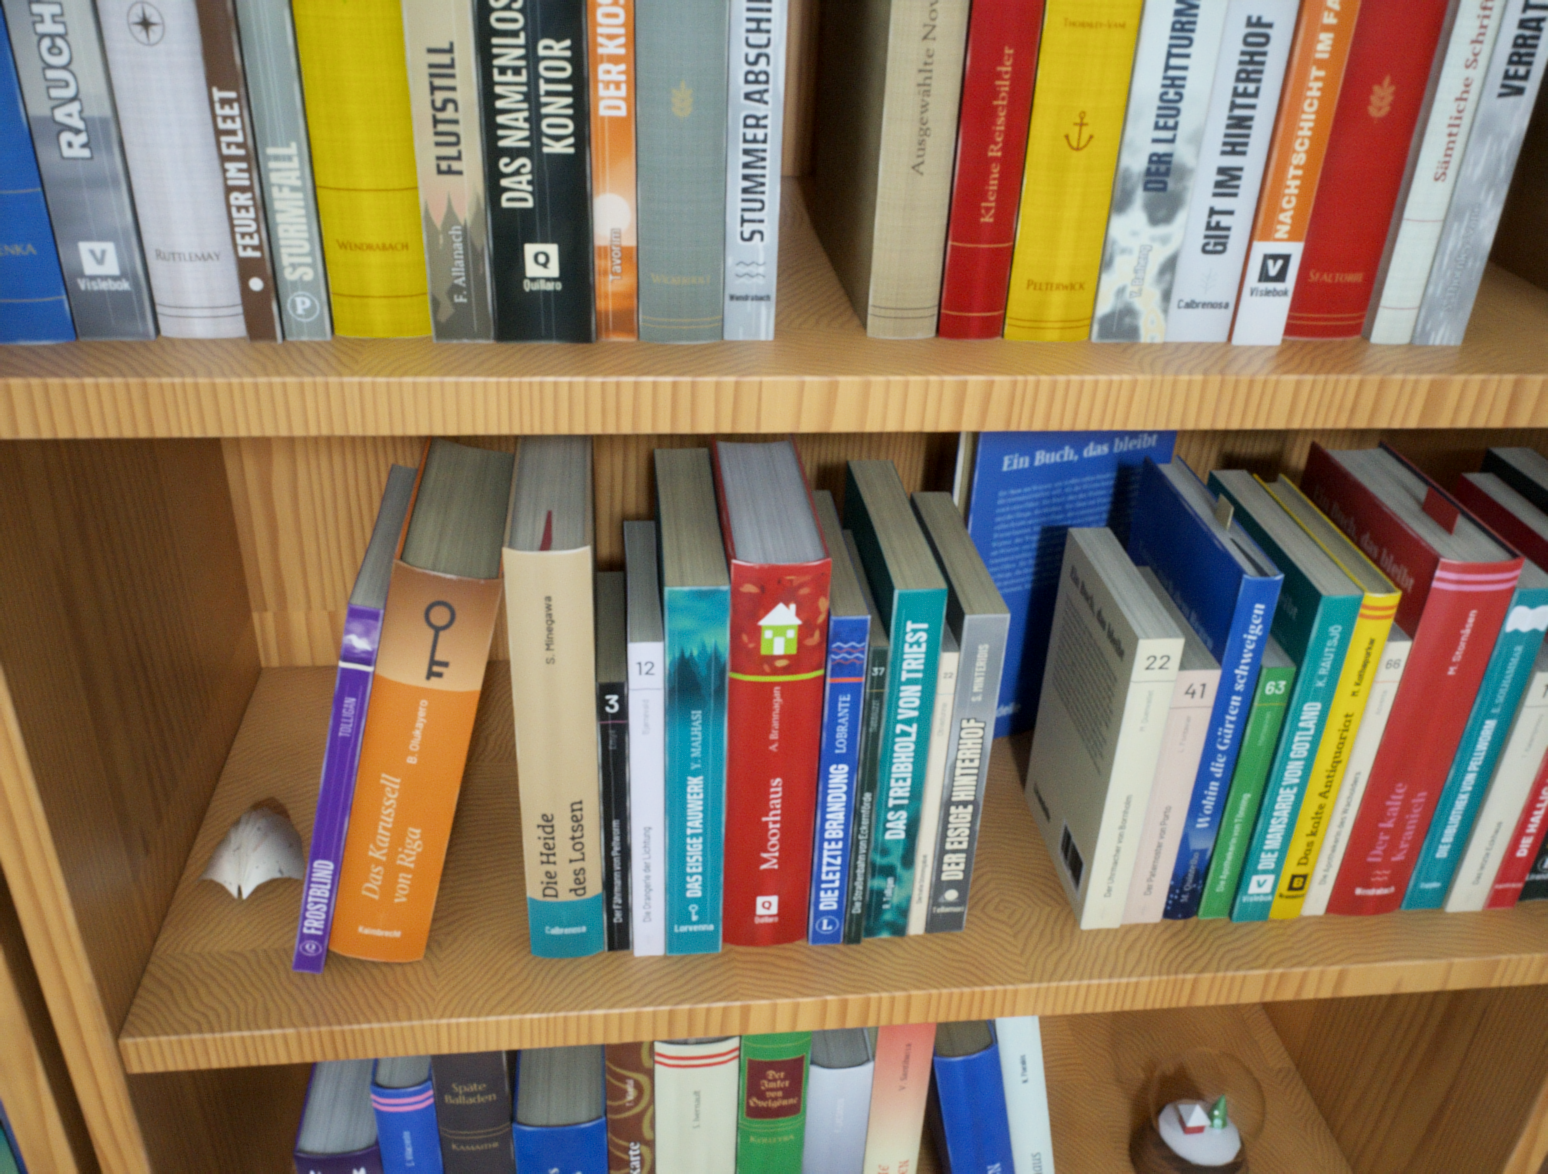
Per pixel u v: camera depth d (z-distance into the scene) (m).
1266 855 0.670
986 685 0.602
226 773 0.759
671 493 0.627
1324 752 0.642
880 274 0.503
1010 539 0.746
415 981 0.633
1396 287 0.524
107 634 0.597
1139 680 0.607
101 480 0.593
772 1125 0.728
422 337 0.494
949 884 0.660
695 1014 0.631
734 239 0.487
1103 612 0.641
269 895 0.678
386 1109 0.689
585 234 0.476
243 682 0.810
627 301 0.493
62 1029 0.583
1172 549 0.666
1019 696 0.810
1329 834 0.671
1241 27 0.470
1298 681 0.618
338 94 0.447
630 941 0.653
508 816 0.738
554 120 0.455
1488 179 0.506
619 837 0.620
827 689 0.589
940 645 0.587
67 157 0.446
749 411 0.481
